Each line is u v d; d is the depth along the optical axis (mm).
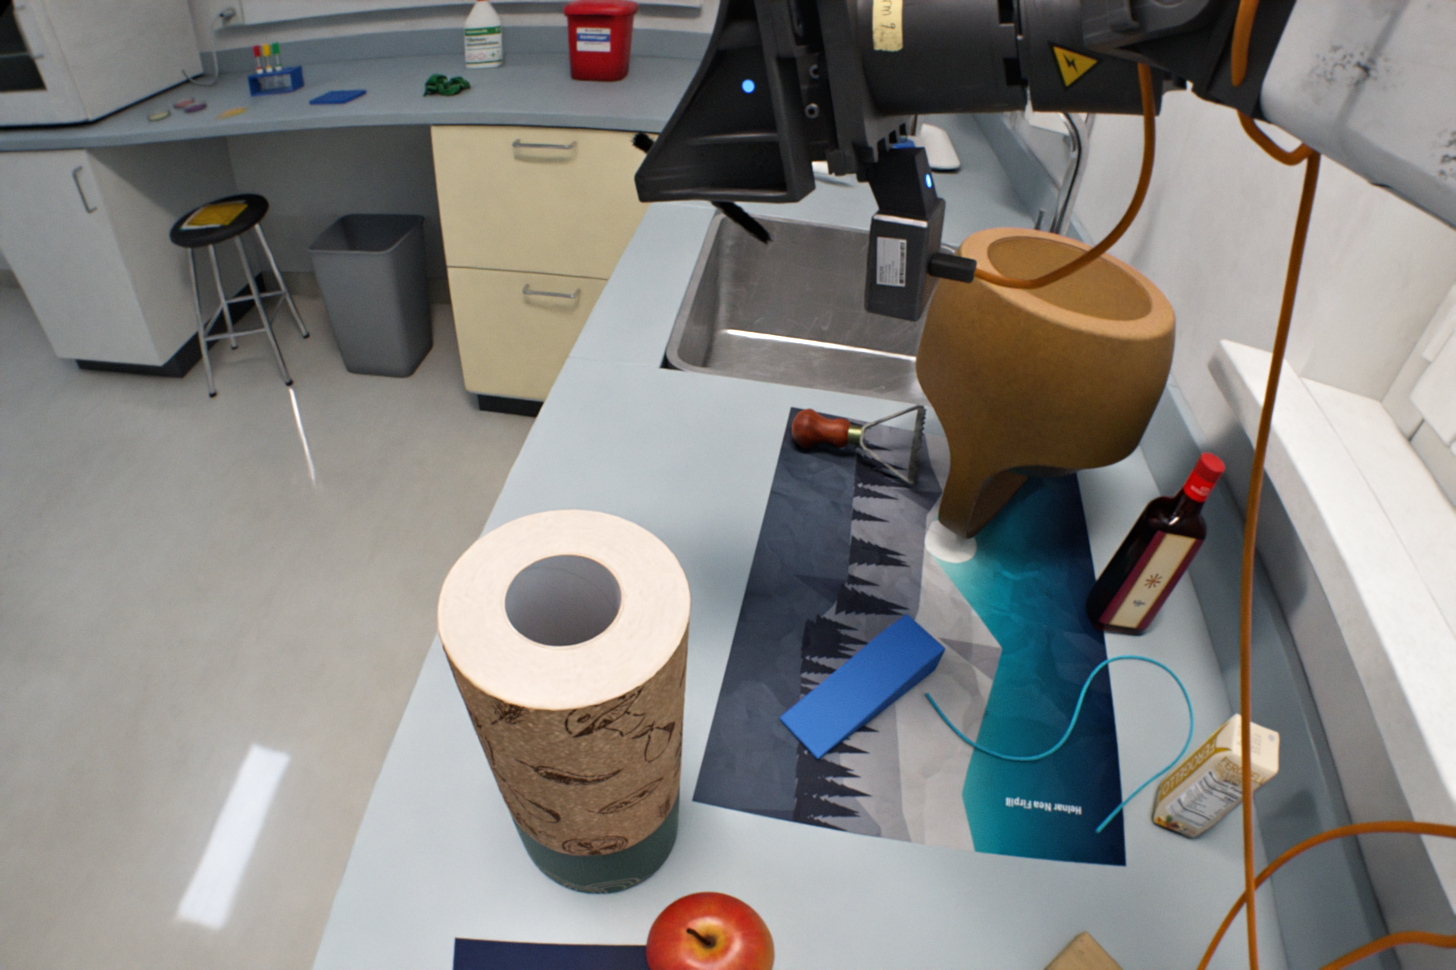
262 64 1884
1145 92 196
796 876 428
